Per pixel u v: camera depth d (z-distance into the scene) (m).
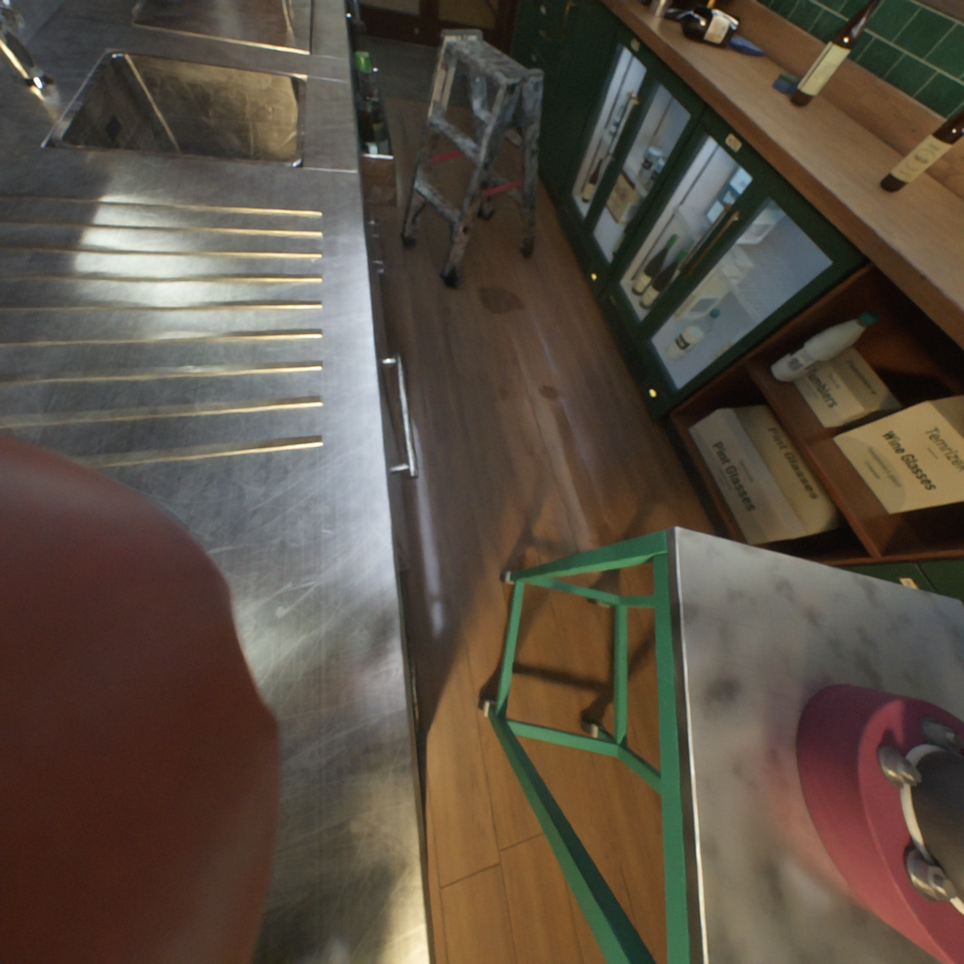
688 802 0.254
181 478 0.276
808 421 1.032
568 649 1.080
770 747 0.273
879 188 0.876
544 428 1.453
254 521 0.270
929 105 0.994
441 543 1.164
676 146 1.259
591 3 1.607
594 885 0.339
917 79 1.010
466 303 1.722
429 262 1.818
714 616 0.314
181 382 0.313
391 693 0.235
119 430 0.285
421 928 0.190
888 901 0.217
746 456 1.200
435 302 1.688
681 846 0.251
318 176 0.493
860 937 0.231
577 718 1.001
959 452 0.786
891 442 0.893
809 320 0.962
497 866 0.835
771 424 1.293
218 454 0.288
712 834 0.242
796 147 0.914
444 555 1.148
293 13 0.747
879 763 0.239
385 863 0.199
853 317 0.995
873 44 1.087
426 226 1.956
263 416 0.312
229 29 0.658
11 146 0.416
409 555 1.129
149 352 0.322
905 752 0.246
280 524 0.273
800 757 0.271
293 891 0.188
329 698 0.229
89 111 0.490
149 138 0.616
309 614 0.248
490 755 0.929
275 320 0.363
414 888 0.196
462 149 1.364
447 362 1.528
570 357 1.672
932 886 0.206
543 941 0.792
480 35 1.301
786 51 1.297
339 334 0.369
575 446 1.438
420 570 1.113
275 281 0.388
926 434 0.831
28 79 0.463
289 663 0.233
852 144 1.013
